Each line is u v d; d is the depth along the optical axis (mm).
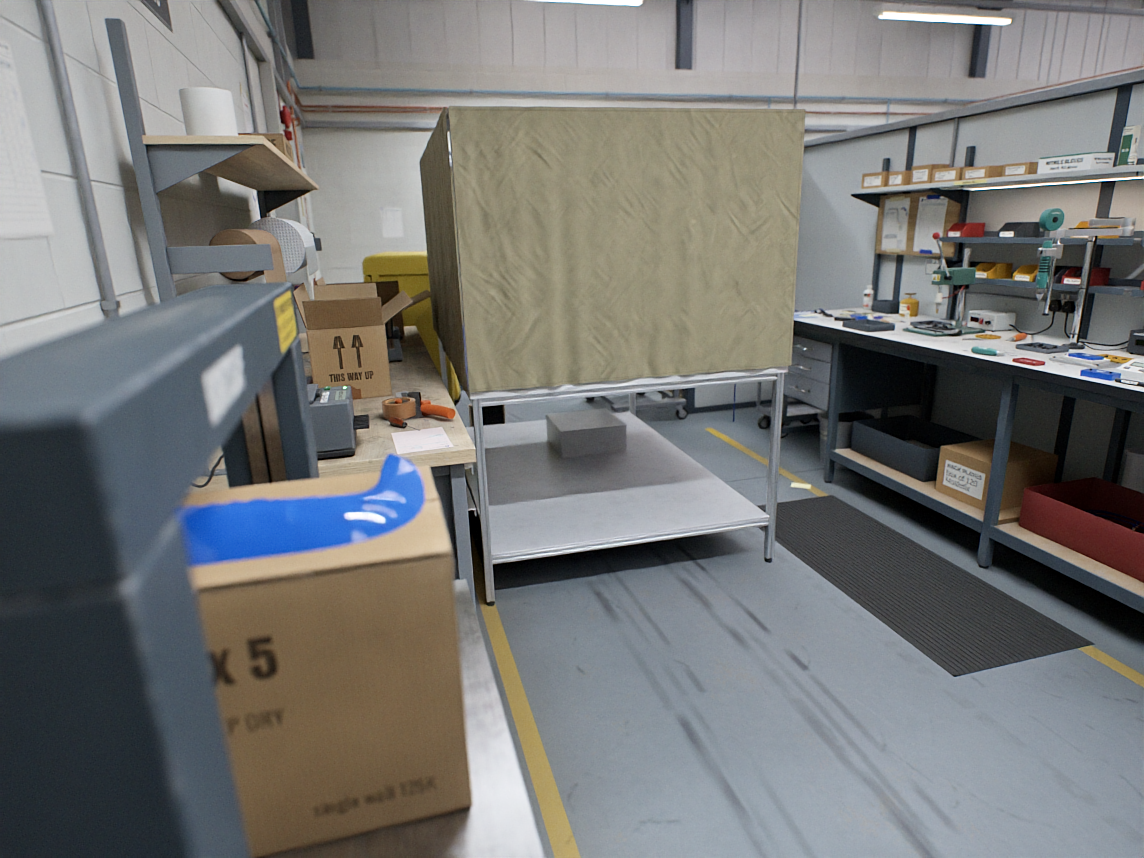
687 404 5515
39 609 336
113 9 1609
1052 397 3354
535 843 782
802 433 4944
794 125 2561
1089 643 2445
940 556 3099
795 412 4927
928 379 4011
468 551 1976
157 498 395
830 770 1923
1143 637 2474
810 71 7812
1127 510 2850
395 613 738
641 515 3073
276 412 1100
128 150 1607
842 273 4762
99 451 327
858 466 3716
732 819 1775
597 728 2111
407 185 6890
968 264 3387
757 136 2537
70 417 319
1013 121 3400
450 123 2272
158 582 382
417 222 7007
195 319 660
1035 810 1774
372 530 770
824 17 7691
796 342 4158
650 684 2305
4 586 329
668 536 2934
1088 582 2529
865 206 4473
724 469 4276
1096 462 3177
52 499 325
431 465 1848
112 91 1543
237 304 792
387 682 757
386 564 784
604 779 1916
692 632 2589
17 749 351
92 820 372
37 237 1122
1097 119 3013
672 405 5283
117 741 364
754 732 2074
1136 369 2412
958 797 1821
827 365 3891
